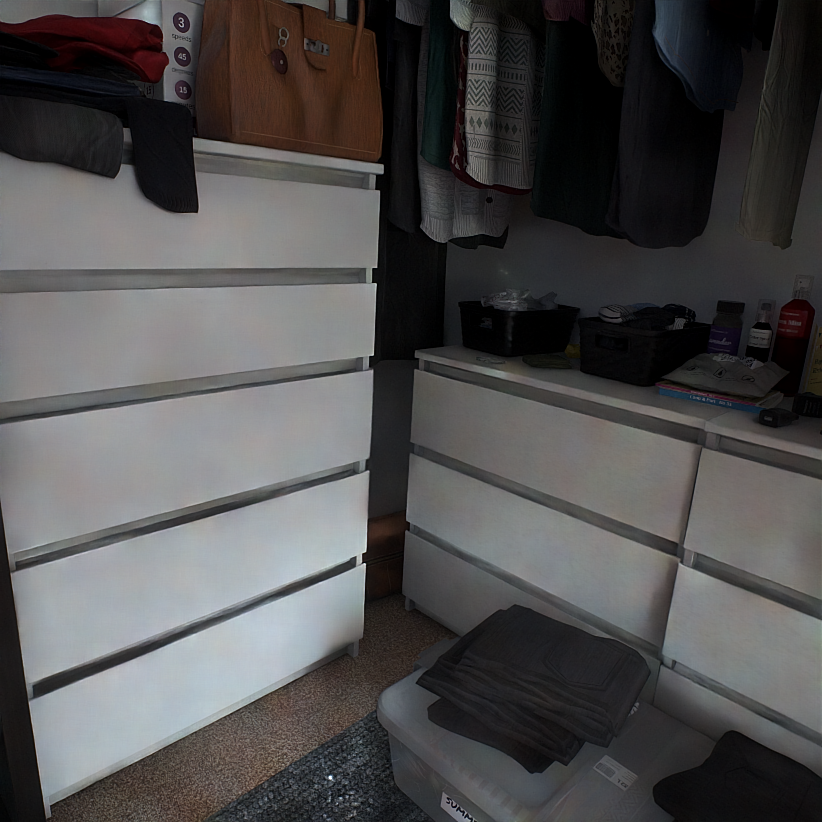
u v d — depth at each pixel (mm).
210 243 1030
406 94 1341
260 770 1201
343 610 1448
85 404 989
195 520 1129
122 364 976
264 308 1128
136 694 1123
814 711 995
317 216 1161
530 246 1744
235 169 1072
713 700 1122
